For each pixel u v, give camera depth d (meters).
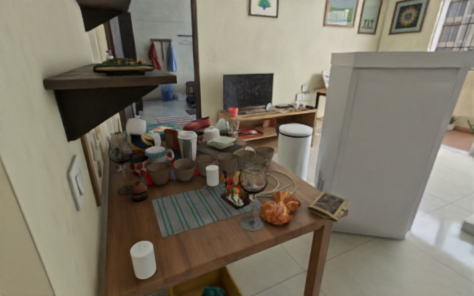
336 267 1.470
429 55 1.218
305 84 3.557
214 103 3.024
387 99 1.355
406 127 1.392
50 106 0.430
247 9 2.800
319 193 0.893
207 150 1.232
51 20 0.559
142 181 0.968
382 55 1.254
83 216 0.533
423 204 2.098
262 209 0.790
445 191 2.301
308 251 1.590
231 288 1.244
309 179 2.516
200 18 2.608
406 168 1.479
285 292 1.314
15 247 0.271
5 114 0.262
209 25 2.675
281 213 0.720
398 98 1.343
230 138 1.270
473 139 3.728
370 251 1.591
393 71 1.299
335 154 1.560
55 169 0.397
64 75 0.505
